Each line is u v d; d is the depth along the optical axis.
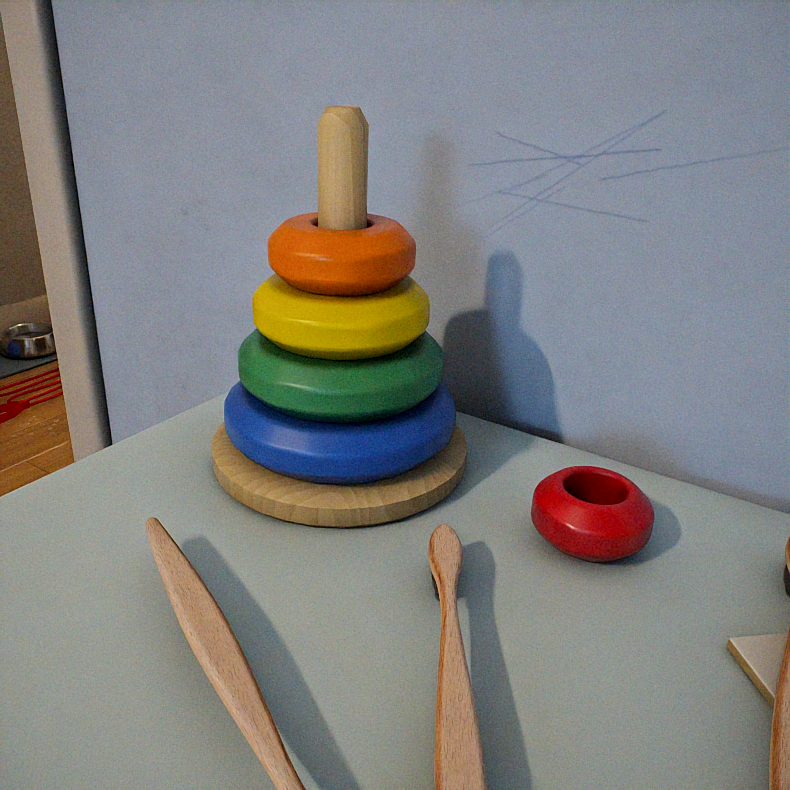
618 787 0.221
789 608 0.295
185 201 0.542
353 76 0.431
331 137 0.314
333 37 0.430
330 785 0.218
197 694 0.247
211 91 0.494
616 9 0.343
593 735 0.237
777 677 0.255
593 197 0.378
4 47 2.002
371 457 0.326
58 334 0.677
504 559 0.318
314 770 0.222
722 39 0.324
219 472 0.355
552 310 0.411
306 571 0.306
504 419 0.452
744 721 0.244
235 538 0.324
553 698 0.250
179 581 0.271
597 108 0.362
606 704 0.249
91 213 0.608
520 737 0.236
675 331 0.378
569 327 0.409
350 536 0.329
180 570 0.276
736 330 0.361
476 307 0.437
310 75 0.447
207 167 0.519
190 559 0.310
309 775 0.221
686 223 0.357
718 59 0.328
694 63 0.333
